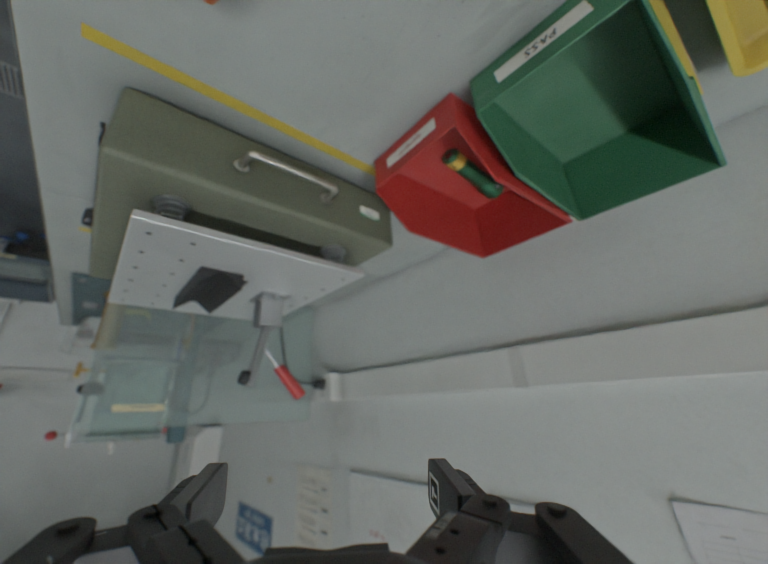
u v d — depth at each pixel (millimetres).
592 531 92
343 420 999
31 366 2070
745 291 425
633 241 532
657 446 454
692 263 471
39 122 431
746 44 352
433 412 753
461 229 586
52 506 1923
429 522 681
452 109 394
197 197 405
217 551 75
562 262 611
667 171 418
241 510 1381
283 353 995
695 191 487
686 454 431
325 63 368
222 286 520
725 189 463
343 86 394
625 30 340
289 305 658
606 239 563
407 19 328
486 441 642
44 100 401
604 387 516
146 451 2259
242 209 431
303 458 1117
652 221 519
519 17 329
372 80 388
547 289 620
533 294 639
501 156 423
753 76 396
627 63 373
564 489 525
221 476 134
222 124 441
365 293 1066
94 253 537
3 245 2115
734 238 444
